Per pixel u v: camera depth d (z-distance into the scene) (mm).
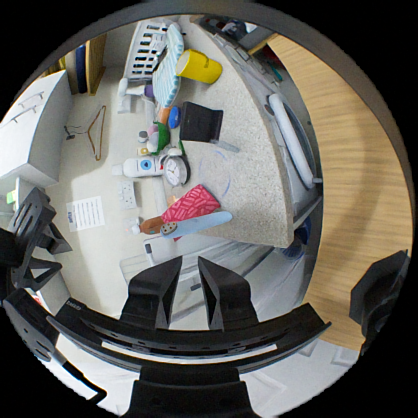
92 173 507
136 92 520
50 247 76
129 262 591
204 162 344
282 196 182
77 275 427
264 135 180
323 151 159
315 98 122
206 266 99
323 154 162
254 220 241
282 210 186
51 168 315
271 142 176
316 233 722
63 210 417
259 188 218
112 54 318
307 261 759
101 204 534
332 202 167
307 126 593
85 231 482
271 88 378
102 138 524
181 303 629
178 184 418
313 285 207
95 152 468
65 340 175
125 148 599
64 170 414
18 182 138
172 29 143
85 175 486
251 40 237
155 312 50
